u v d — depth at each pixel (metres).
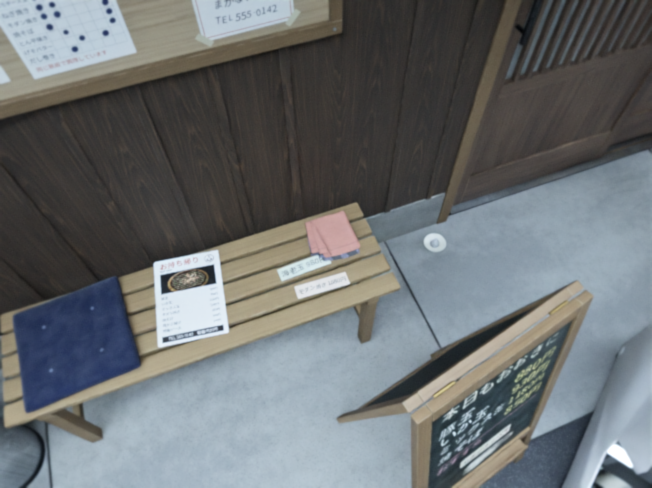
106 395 1.790
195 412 1.756
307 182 1.620
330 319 1.942
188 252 1.692
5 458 1.479
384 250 2.109
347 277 1.564
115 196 1.359
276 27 1.099
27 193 1.239
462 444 1.143
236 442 1.700
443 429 0.990
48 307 1.478
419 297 1.989
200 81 1.163
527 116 1.882
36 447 1.643
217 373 1.831
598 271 2.044
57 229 1.378
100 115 1.137
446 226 2.171
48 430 1.725
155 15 0.978
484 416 1.102
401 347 1.878
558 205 2.227
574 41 1.628
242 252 1.620
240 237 1.732
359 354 1.865
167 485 1.629
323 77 1.289
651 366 1.460
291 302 1.525
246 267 1.590
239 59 1.153
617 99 2.019
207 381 1.815
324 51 1.223
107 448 1.692
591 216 2.193
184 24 1.016
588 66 1.746
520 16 1.431
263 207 1.642
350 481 1.631
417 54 1.342
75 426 1.528
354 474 1.642
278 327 1.479
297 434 1.713
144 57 1.042
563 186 2.285
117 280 1.542
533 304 1.132
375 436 1.706
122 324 1.451
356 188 1.748
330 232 1.639
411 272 2.050
